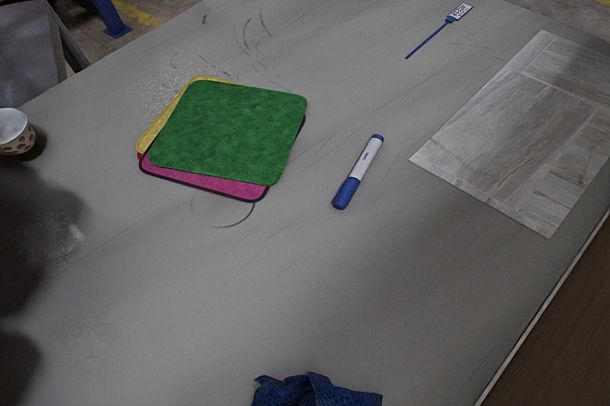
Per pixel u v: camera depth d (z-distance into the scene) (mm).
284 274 505
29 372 451
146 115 635
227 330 472
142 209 552
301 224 539
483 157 589
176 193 564
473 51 702
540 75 671
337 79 670
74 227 539
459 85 662
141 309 485
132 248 524
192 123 612
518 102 642
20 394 440
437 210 548
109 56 703
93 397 438
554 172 576
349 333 469
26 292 496
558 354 356
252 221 542
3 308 486
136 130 620
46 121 631
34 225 541
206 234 533
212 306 486
